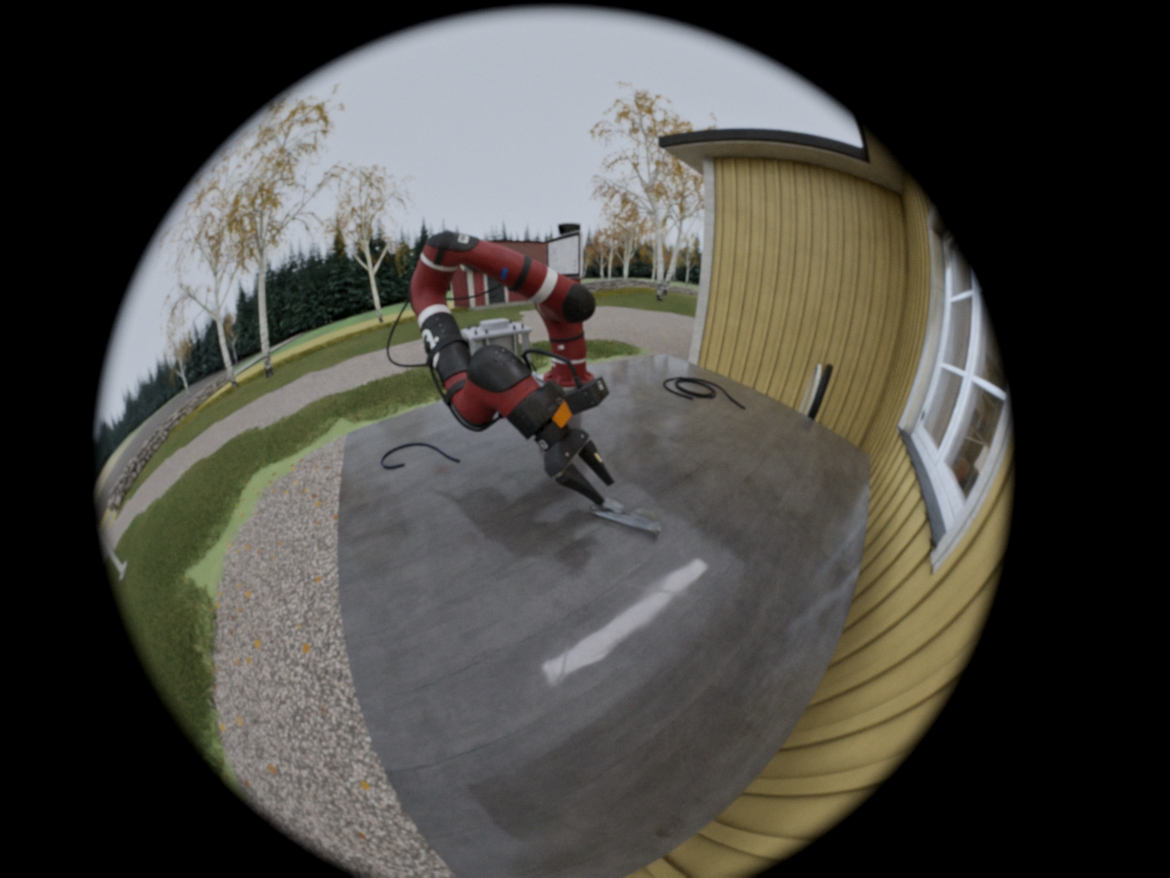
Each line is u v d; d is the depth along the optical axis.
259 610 0.840
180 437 3.342
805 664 0.231
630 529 0.486
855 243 0.774
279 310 35.875
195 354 32.998
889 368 1.017
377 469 0.638
